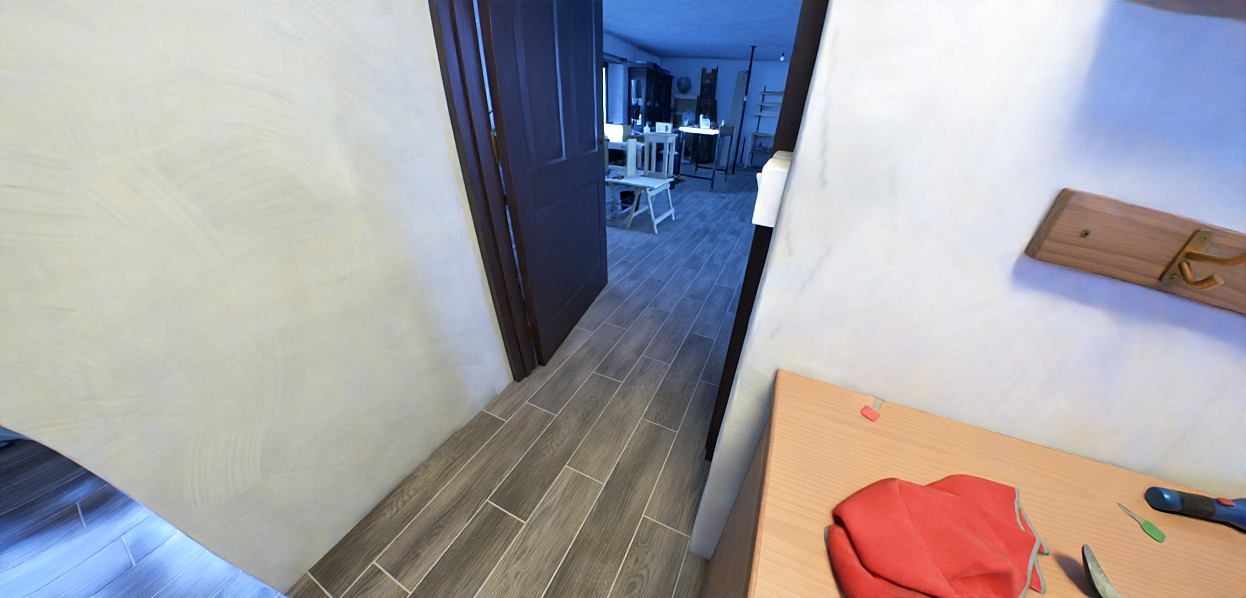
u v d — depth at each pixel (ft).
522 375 5.003
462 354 3.946
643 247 10.029
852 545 0.911
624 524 3.365
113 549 2.401
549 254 4.841
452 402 3.955
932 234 1.127
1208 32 0.610
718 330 6.526
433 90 2.803
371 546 2.931
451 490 3.500
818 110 1.092
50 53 1.014
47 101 1.031
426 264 3.210
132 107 1.252
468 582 2.797
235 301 1.922
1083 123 0.819
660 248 10.050
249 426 2.117
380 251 2.765
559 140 4.553
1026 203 0.977
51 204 1.098
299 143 2.039
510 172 3.631
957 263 1.138
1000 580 0.821
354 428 2.900
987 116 0.905
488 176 3.469
